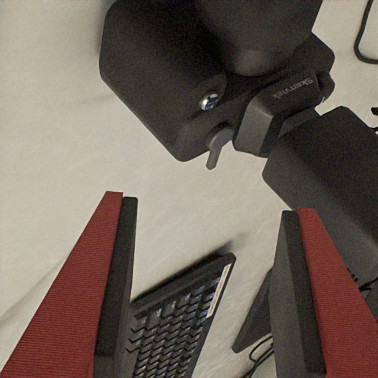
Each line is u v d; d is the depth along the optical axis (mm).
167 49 480
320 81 544
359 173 487
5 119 538
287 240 104
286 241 104
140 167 699
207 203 843
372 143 505
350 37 780
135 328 906
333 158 491
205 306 987
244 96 505
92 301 87
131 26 491
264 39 481
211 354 1261
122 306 91
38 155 591
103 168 661
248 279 1112
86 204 685
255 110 506
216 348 1255
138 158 686
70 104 572
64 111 573
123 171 686
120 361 99
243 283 1110
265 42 483
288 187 502
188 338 1051
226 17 477
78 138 608
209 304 990
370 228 466
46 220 662
